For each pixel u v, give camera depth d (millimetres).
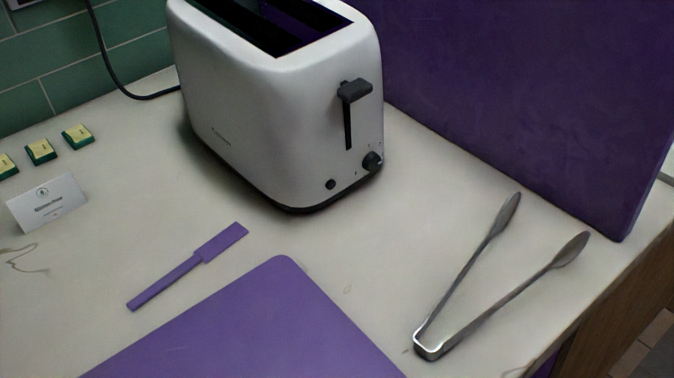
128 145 778
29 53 765
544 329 553
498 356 535
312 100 572
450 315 568
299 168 619
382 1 725
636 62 508
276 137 596
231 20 685
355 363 520
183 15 636
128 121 817
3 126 791
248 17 645
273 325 551
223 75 604
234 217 675
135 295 600
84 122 819
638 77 513
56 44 782
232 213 680
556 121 607
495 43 619
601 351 1086
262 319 557
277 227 661
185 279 612
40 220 674
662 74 495
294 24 610
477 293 586
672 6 462
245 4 647
